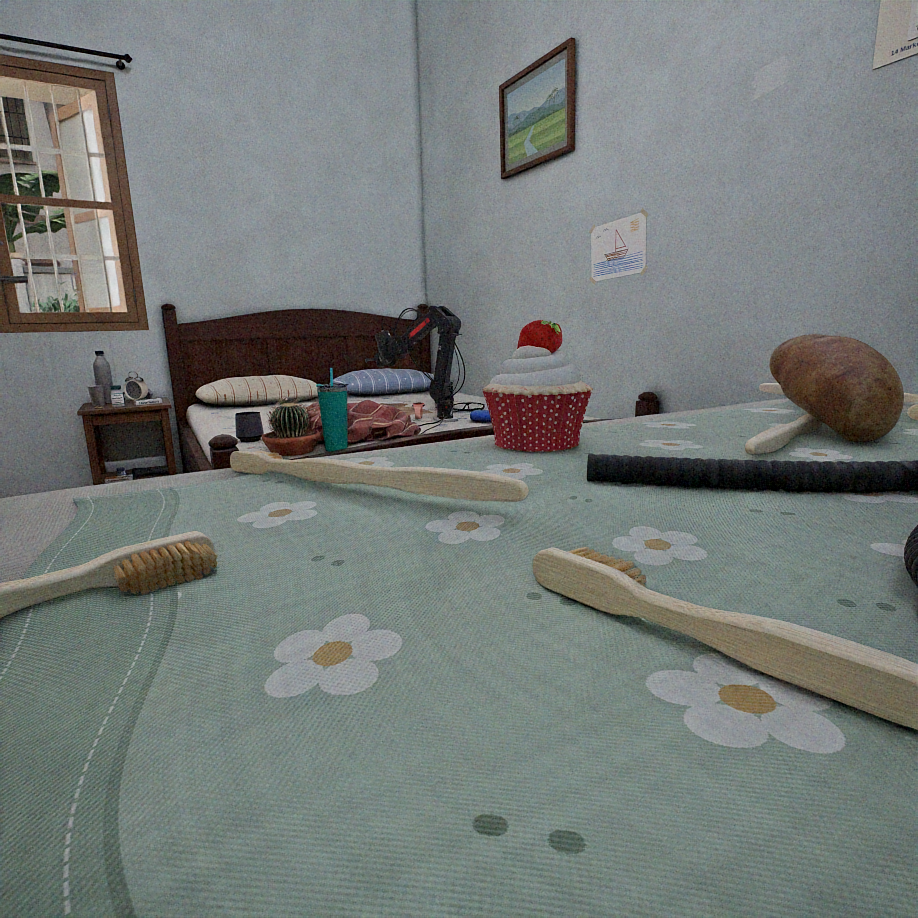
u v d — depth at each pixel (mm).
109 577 174
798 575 174
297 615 157
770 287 1685
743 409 502
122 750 107
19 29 2528
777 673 122
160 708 119
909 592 162
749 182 1702
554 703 118
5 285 2664
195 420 2575
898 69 1350
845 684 113
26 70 2566
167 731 112
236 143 3014
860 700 111
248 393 2783
